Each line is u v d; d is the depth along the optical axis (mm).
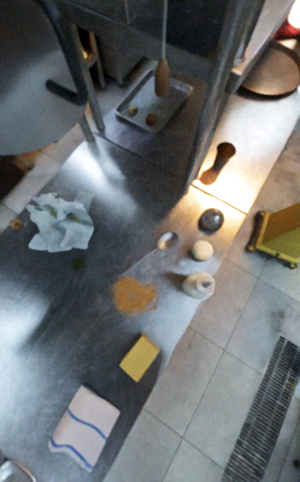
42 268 601
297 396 1228
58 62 181
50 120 194
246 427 1290
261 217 1465
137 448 1155
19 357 533
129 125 755
